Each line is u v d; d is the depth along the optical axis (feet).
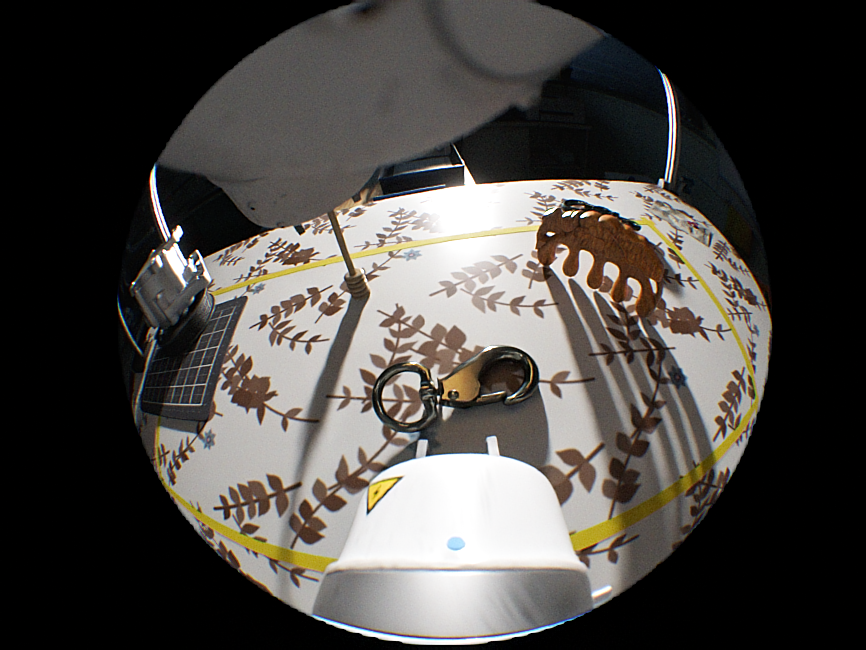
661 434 0.486
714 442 0.409
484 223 1.130
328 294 0.943
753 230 1.464
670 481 0.401
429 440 0.578
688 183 2.026
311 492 0.504
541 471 0.500
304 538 0.424
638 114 3.224
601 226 0.654
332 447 0.580
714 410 0.469
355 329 0.818
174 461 0.502
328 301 0.918
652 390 0.566
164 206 5.548
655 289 0.785
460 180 2.618
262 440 0.593
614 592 0.232
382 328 0.808
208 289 1.132
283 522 0.446
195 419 0.621
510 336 0.739
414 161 3.348
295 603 0.260
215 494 0.464
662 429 0.493
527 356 0.651
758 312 0.608
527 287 0.853
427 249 1.045
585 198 1.239
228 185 0.204
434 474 0.270
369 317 0.844
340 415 0.635
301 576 0.348
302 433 0.606
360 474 0.534
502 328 0.759
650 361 0.620
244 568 0.300
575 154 5.813
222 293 1.075
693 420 0.478
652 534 0.326
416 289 0.902
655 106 2.621
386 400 0.654
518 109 4.990
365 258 1.058
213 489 0.474
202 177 5.569
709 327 0.644
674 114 0.914
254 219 0.329
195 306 0.916
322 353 0.770
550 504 0.241
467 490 0.243
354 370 0.721
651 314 0.685
